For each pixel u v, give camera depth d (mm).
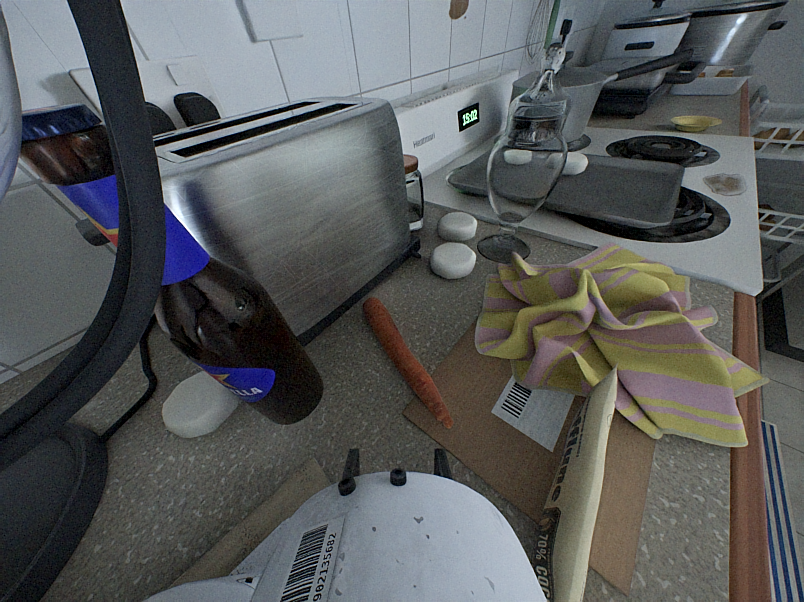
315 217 222
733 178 456
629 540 163
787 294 1228
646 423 198
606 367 240
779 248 1276
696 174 480
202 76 293
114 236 108
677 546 163
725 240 348
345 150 220
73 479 207
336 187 227
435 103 544
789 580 722
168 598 105
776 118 1107
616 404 204
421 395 224
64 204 275
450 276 343
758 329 1252
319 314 274
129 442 238
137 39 266
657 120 723
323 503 72
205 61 309
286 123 238
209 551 171
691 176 476
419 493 70
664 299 241
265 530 176
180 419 222
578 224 404
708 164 502
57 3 228
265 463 215
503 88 714
